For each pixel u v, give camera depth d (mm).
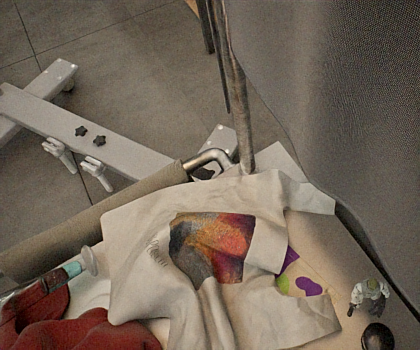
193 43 2222
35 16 2388
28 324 569
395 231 286
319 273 604
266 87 392
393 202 273
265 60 360
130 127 1876
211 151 748
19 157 1786
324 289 588
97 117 1916
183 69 2101
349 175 312
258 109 1929
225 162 734
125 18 2362
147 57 2160
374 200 300
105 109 1945
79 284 600
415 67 192
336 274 603
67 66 1918
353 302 530
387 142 245
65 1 2472
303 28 265
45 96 1809
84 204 1642
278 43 321
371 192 299
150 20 2348
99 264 618
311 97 287
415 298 292
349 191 329
